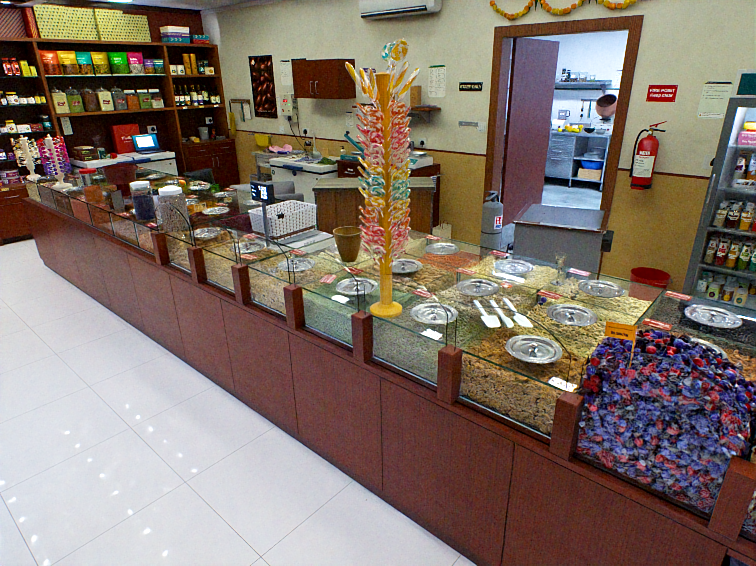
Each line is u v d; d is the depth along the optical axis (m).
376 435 2.066
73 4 5.978
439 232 5.037
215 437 2.626
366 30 5.307
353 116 5.810
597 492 1.423
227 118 7.534
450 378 1.676
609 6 3.698
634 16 3.644
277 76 6.483
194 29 7.158
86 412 2.839
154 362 3.327
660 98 3.701
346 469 2.349
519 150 5.105
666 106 3.694
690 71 3.531
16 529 2.106
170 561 1.956
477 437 1.677
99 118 6.512
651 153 3.718
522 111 4.944
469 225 5.192
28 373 3.225
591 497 1.442
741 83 2.930
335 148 6.173
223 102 7.427
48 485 2.332
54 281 4.690
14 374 3.217
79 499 2.252
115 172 3.809
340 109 5.914
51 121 5.931
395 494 2.106
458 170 5.075
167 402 2.915
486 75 4.561
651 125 3.701
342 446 2.272
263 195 2.852
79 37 6.080
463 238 5.294
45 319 3.949
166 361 3.337
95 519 2.148
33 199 4.762
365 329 1.926
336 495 2.251
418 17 4.844
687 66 3.534
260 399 2.686
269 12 6.215
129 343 3.571
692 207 3.782
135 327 3.779
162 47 6.620
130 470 2.414
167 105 7.003
